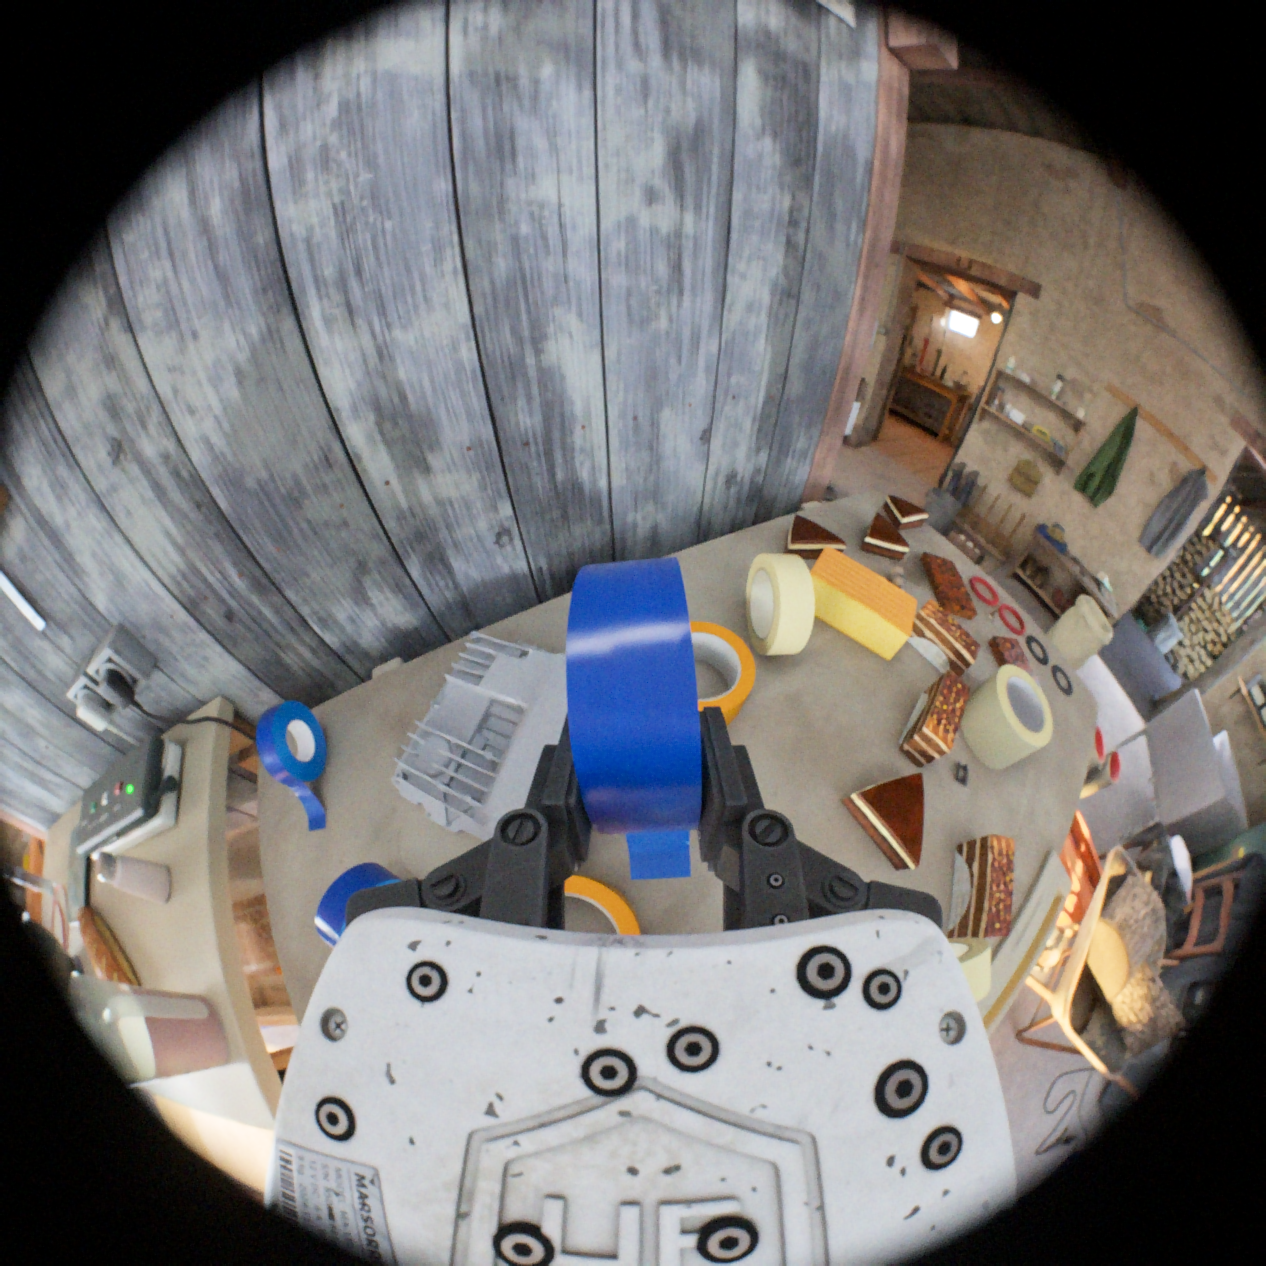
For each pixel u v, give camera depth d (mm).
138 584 158
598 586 96
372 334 204
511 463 390
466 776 312
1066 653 1311
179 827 185
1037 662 400
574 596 94
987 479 1905
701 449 514
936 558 522
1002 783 292
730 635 372
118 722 178
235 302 94
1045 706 272
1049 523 1540
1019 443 1518
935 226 989
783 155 168
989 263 884
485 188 144
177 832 180
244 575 268
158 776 182
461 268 200
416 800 298
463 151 103
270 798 278
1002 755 283
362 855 262
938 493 2072
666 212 221
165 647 219
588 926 246
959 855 246
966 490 1998
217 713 298
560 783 79
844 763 333
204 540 209
